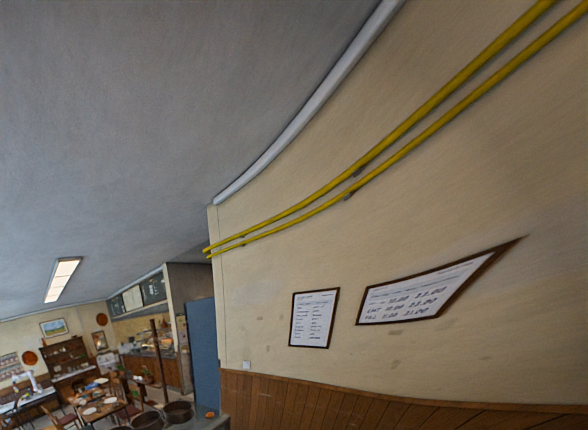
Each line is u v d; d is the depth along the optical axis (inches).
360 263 36.85
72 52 23.66
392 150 30.98
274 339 63.14
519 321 29.41
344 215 35.82
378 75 30.89
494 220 28.23
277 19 26.42
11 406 161.52
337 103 33.28
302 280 47.56
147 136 31.63
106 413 102.94
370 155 31.08
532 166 26.79
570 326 28.28
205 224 70.82
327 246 39.72
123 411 128.02
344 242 37.32
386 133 31.05
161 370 111.54
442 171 29.22
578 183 26.11
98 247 75.12
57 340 200.58
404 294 34.09
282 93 32.00
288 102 33.31
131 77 25.74
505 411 32.77
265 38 27.03
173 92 27.74
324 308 46.36
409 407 39.98
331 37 29.72
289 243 45.41
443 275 30.99
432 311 32.74
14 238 51.26
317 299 46.72
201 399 119.08
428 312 33.04
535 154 26.65
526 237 27.67
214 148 36.29
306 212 39.78
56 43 23.16
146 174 39.30
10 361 178.41
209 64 26.78
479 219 28.64
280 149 38.18
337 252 38.87
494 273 29.10
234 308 69.84
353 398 49.88
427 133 28.59
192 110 29.95
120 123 29.23
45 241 58.31
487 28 27.17
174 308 136.78
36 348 190.26
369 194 33.11
